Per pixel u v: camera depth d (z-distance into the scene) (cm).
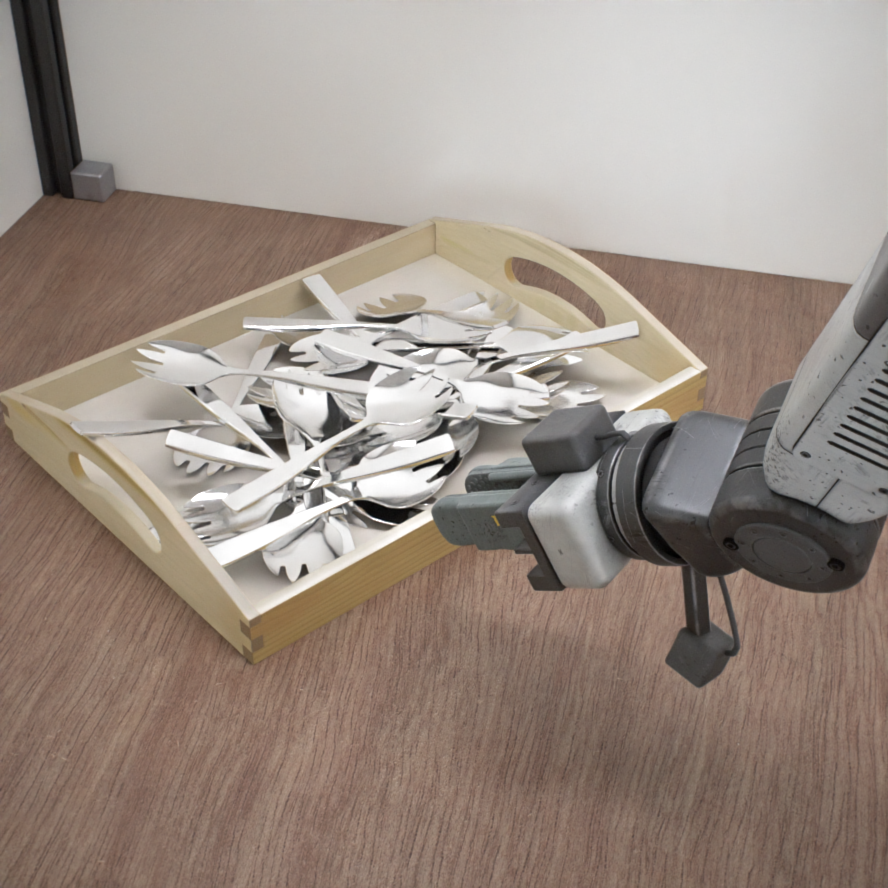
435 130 123.4
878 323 49.8
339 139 126.1
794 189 118.7
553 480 73.2
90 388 106.2
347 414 98.9
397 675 86.0
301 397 102.5
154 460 100.9
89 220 129.8
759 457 63.2
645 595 91.7
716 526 64.5
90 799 78.5
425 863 75.4
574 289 121.3
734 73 114.3
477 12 116.4
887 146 114.7
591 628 89.3
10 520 96.9
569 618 90.0
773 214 120.4
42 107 128.6
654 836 76.9
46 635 88.4
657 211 122.8
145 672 86.0
